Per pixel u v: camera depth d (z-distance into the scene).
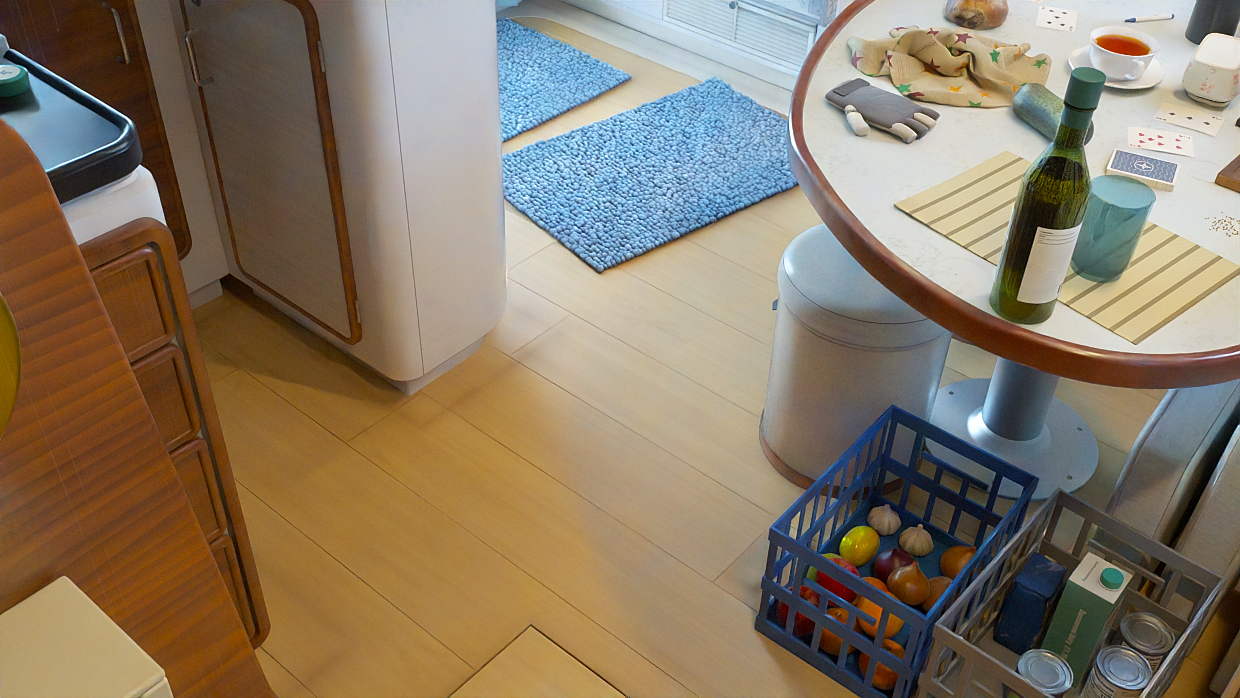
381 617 1.946
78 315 0.470
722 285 2.658
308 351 2.450
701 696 1.847
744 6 3.249
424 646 1.905
